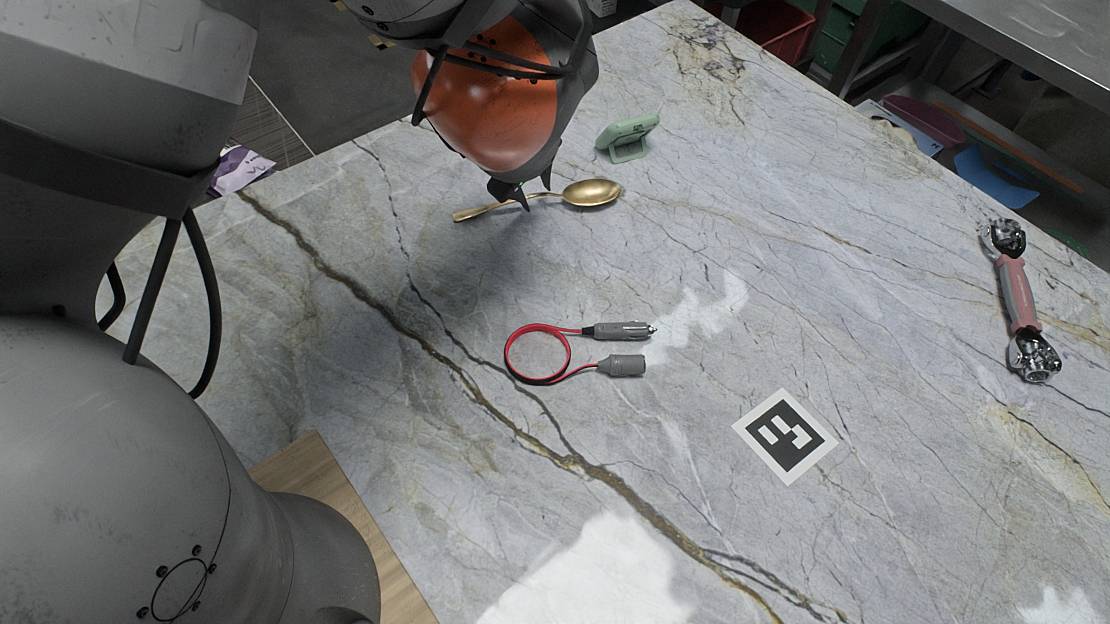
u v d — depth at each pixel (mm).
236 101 286
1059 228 1657
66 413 259
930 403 777
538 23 559
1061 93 1817
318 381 756
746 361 798
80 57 222
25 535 238
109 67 228
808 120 1063
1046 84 1858
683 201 946
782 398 771
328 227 887
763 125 1051
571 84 576
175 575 279
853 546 677
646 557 661
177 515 280
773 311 843
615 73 1110
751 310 842
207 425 323
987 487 720
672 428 743
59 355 276
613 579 648
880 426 757
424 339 794
